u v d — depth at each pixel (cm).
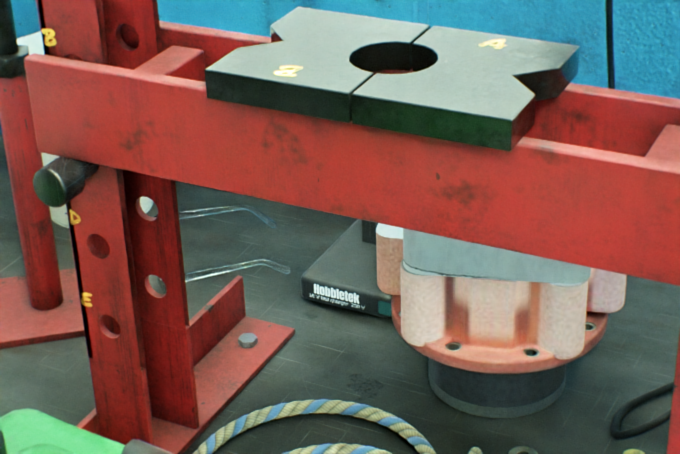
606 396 115.0
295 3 142.7
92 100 90.3
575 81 131.8
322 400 114.0
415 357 121.3
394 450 109.6
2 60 116.5
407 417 113.4
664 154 77.5
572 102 83.6
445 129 77.0
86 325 102.9
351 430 112.1
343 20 89.9
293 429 112.5
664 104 80.9
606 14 122.8
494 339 107.3
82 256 99.6
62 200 91.5
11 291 132.5
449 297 107.5
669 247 75.1
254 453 109.9
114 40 97.4
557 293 103.9
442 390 114.7
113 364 103.5
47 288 128.1
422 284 106.2
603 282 109.0
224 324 123.7
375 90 79.1
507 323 106.3
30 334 125.5
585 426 111.5
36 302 128.9
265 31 146.1
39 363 122.6
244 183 87.4
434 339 108.9
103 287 100.1
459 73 81.0
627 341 122.3
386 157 81.3
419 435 109.4
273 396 116.8
